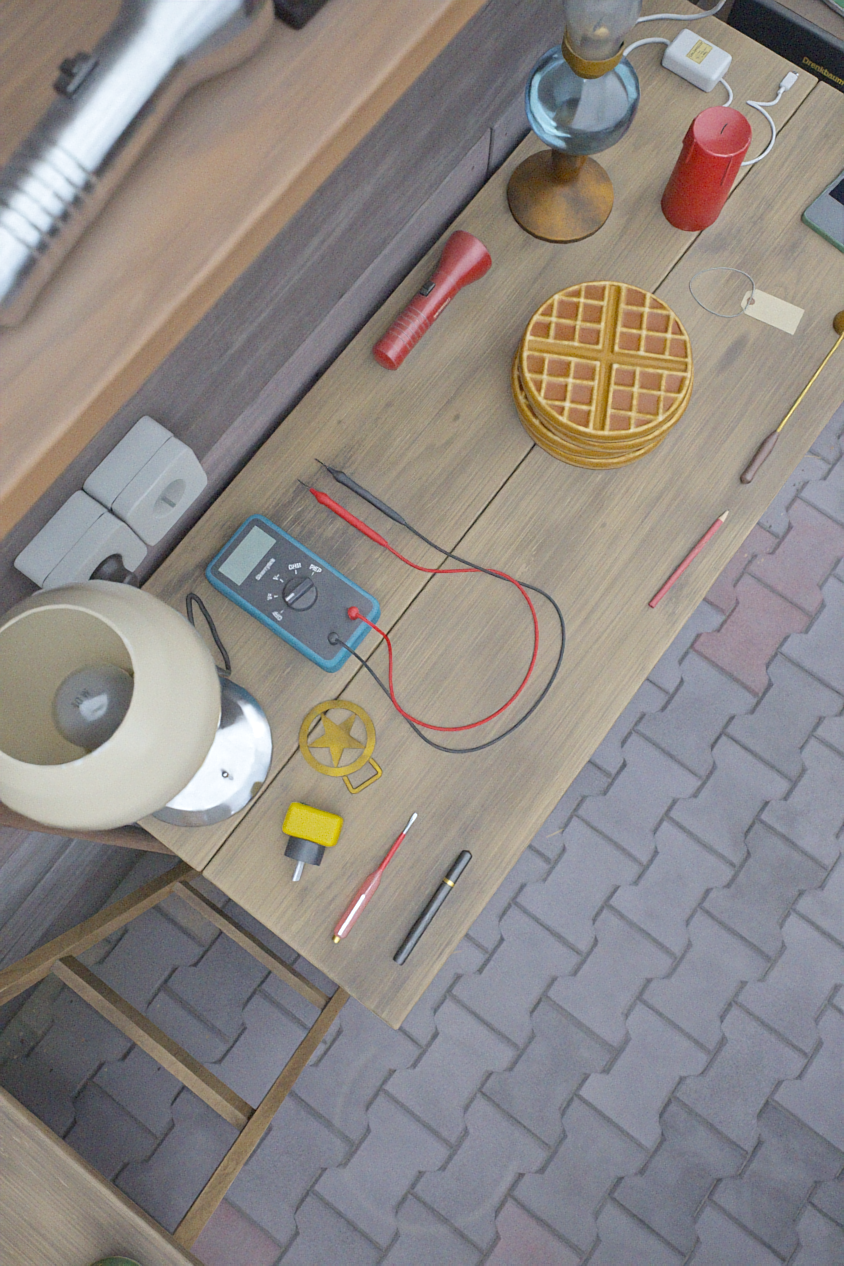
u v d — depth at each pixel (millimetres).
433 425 997
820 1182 1617
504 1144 1626
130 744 555
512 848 899
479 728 925
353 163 818
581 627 948
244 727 900
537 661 940
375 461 988
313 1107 1637
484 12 848
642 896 1720
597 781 1766
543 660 940
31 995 1661
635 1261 1587
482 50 890
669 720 1794
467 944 1699
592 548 967
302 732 919
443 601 954
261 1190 1608
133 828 1091
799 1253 1590
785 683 1810
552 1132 1631
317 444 991
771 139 1081
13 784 556
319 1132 1628
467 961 1693
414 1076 1650
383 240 965
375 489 980
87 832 967
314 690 932
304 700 930
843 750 1783
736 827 1750
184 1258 891
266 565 923
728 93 1093
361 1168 1616
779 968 1694
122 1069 1650
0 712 649
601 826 1748
